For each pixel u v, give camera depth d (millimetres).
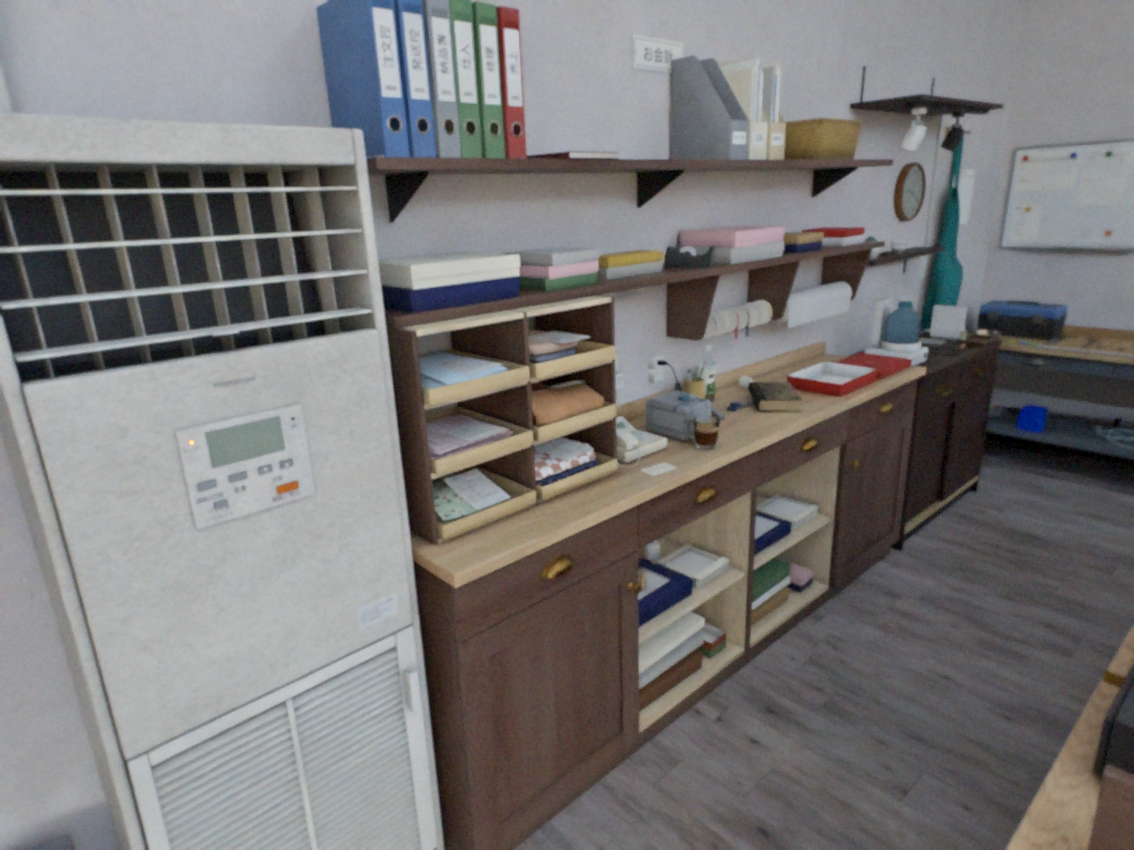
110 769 1220
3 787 1431
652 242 2398
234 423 1222
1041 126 4194
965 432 3635
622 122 2196
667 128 2337
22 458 1051
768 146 2318
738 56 2507
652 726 2241
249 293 1458
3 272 1209
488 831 1762
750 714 2346
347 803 1560
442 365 1721
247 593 1302
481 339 1819
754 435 2271
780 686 2471
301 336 1378
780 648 2673
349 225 1366
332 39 1494
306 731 1453
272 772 1425
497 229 1958
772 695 2429
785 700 2404
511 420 1804
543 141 2005
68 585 1119
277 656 1368
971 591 3003
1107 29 3896
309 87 1552
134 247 1333
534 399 1832
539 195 2033
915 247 3756
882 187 3426
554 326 2054
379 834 1639
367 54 1403
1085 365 3805
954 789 2040
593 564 1833
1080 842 855
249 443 1245
